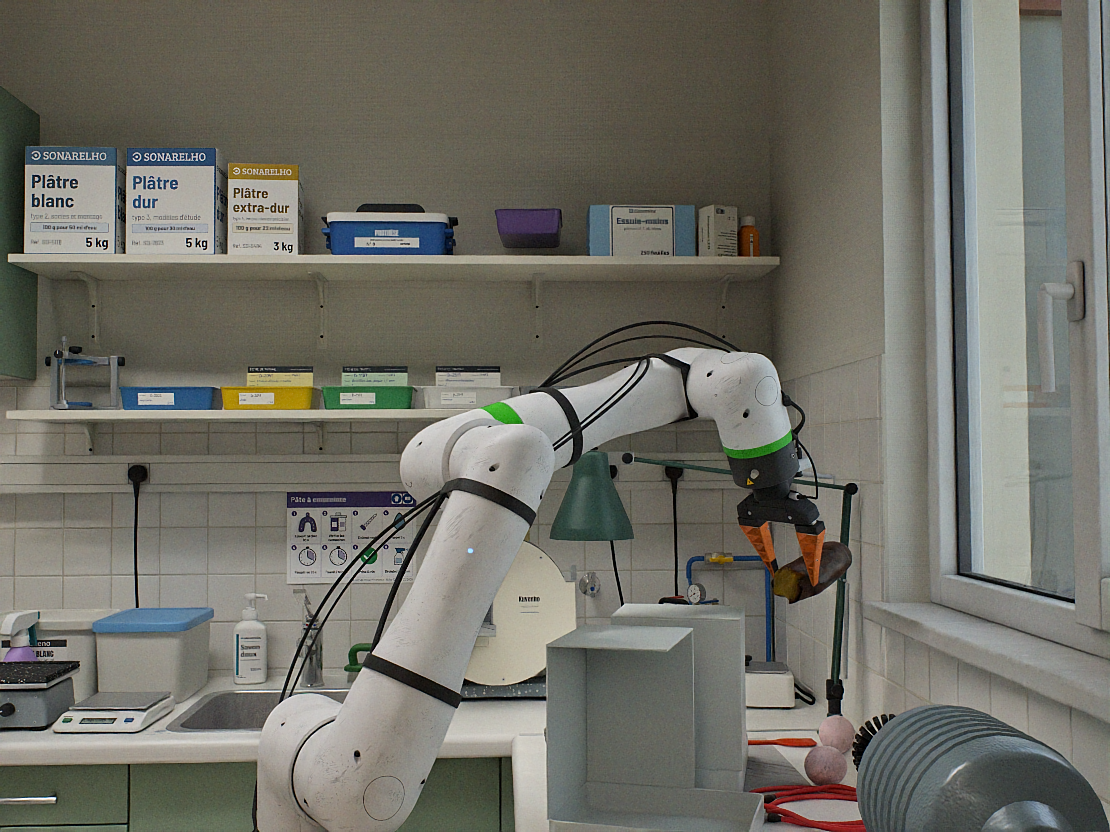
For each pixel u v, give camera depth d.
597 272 2.632
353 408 2.532
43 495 2.670
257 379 2.657
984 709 1.551
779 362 2.705
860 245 2.099
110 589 2.670
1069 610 1.473
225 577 2.683
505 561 1.392
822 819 1.589
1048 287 1.390
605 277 2.704
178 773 2.085
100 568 2.670
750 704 2.292
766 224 2.788
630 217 2.603
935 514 1.923
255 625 2.589
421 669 1.322
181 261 2.477
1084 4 1.388
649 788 1.615
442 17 2.769
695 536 2.741
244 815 2.087
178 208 2.524
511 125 2.767
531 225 2.533
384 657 1.336
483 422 1.510
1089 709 1.215
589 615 2.721
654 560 2.734
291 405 2.521
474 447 1.432
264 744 1.454
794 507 1.722
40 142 2.710
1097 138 1.378
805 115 2.471
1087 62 1.383
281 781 1.385
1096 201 1.375
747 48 2.803
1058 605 1.505
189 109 2.730
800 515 1.718
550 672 1.479
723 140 2.791
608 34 2.787
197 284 2.715
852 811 1.625
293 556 2.690
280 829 1.429
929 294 1.946
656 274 2.665
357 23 2.758
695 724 1.698
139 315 2.705
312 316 2.725
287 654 2.683
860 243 2.099
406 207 2.610
